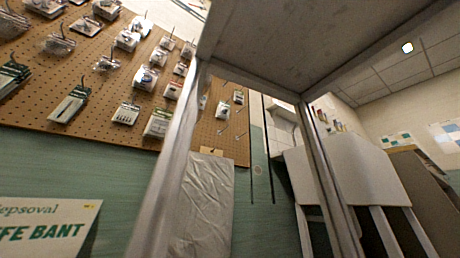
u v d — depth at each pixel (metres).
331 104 2.713
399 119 2.982
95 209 0.380
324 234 1.000
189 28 1.226
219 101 0.984
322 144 0.436
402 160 0.945
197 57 0.374
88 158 0.507
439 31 2.087
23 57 0.514
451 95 2.562
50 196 0.424
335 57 0.406
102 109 0.577
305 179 0.773
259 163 0.962
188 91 0.304
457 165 2.269
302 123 0.490
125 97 0.648
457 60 2.490
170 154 0.225
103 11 0.752
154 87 0.754
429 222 0.786
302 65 0.431
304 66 0.434
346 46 0.378
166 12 1.148
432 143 2.538
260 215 0.786
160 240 0.172
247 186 0.825
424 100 2.799
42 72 0.525
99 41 0.700
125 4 0.940
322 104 2.391
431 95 2.751
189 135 0.256
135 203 0.522
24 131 0.453
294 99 0.515
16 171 0.410
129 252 0.156
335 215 0.329
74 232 0.344
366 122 3.412
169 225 0.182
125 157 0.567
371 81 2.936
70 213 0.353
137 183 0.551
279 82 0.492
